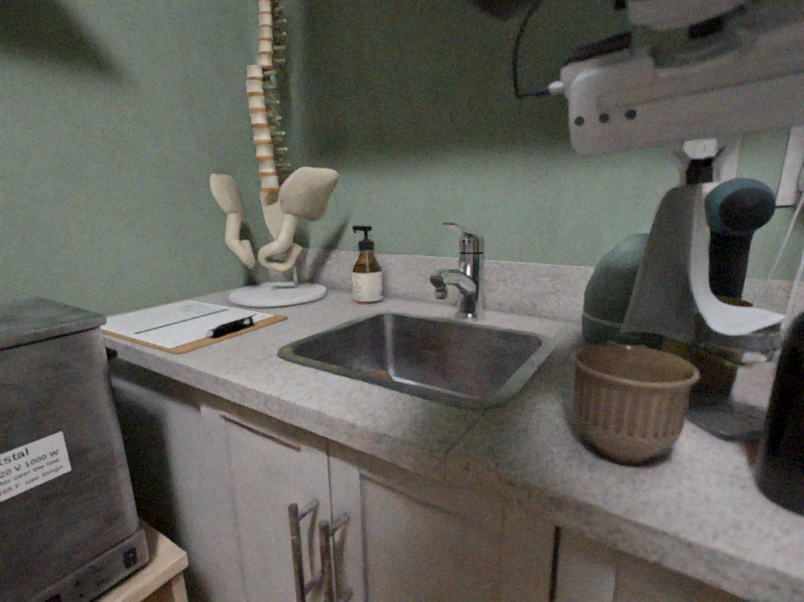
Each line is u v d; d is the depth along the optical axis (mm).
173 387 712
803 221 586
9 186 720
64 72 763
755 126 322
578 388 368
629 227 702
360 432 432
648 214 683
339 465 495
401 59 859
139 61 862
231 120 1049
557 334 702
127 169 868
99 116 816
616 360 403
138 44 857
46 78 743
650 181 672
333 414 453
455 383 784
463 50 788
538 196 770
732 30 322
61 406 526
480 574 424
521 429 418
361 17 888
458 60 797
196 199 998
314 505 523
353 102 943
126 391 819
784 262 605
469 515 407
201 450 705
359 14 889
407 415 448
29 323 519
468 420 436
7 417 484
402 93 873
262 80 880
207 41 975
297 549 506
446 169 856
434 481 421
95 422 560
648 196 678
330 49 946
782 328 542
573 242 754
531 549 377
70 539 552
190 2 933
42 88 740
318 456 512
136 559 623
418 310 865
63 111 769
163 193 933
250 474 619
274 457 577
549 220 768
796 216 530
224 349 656
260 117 894
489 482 360
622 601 349
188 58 943
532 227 787
